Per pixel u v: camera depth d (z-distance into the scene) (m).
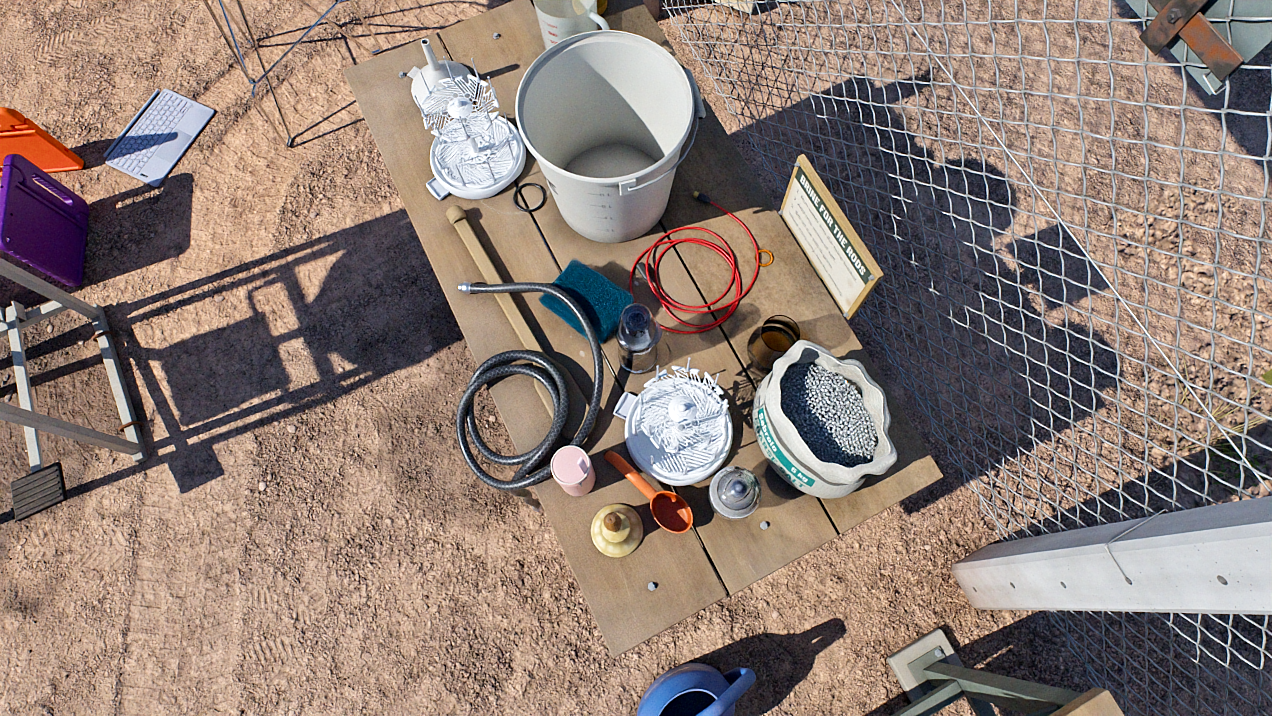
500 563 1.809
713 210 1.317
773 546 1.139
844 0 2.334
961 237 2.078
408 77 1.405
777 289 1.270
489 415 1.923
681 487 1.167
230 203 2.115
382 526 1.837
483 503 1.854
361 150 2.167
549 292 1.189
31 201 1.901
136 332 1.994
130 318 2.008
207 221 2.097
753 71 2.251
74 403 1.934
